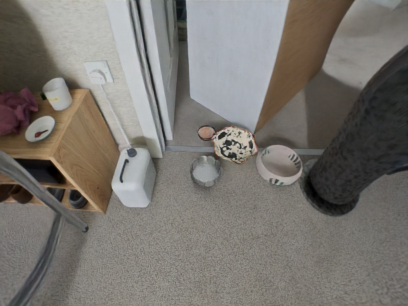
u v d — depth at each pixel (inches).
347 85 58.79
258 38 32.21
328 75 61.57
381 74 20.98
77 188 28.49
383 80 20.55
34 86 30.19
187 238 33.73
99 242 33.39
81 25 22.99
